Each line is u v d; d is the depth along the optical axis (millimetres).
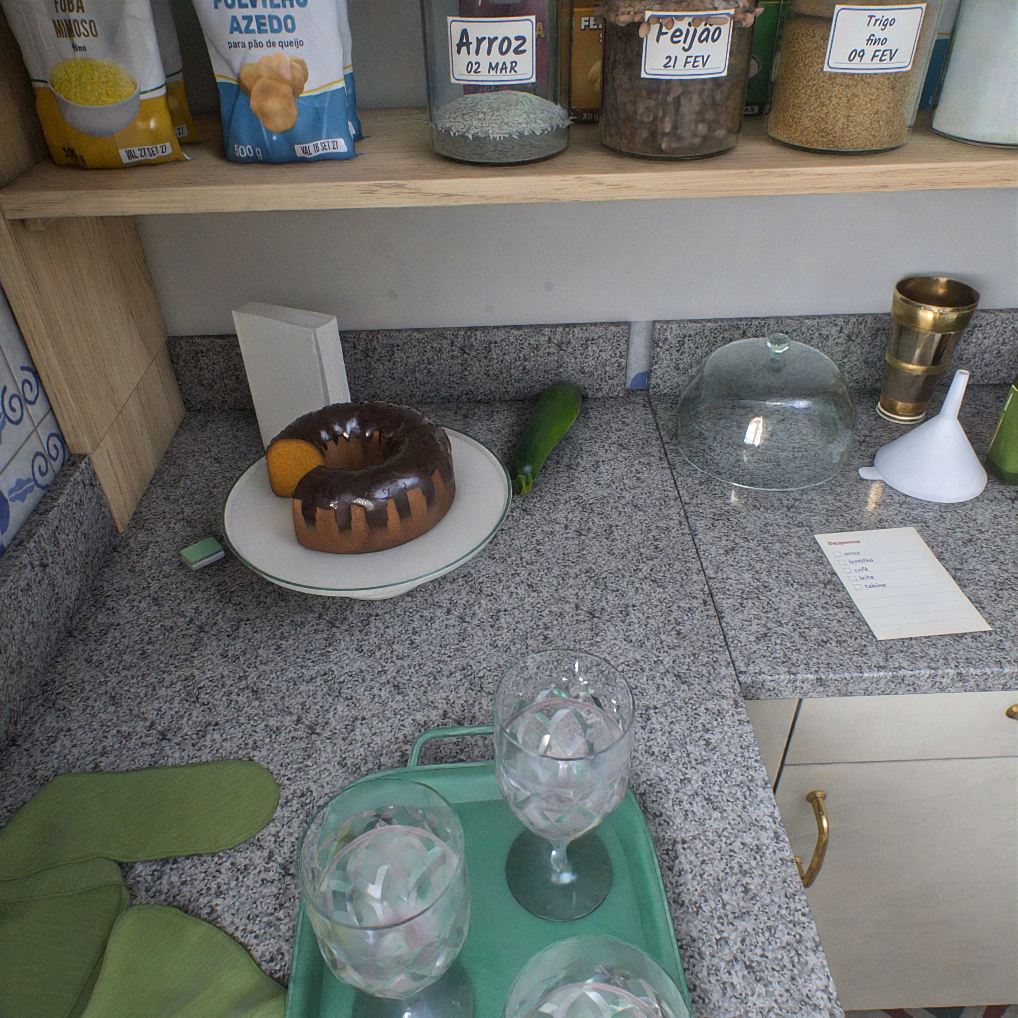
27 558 717
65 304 788
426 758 661
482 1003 516
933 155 706
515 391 1084
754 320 1037
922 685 729
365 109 882
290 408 950
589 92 797
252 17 659
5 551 717
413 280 1002
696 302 1029
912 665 726
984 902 1046
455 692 713
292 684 724
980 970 1161
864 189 700
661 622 773
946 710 814
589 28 764
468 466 837
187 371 1053
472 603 798
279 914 566
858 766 865
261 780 646
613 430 1032
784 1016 510
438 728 650
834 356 1067
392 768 655
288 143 714
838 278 1016
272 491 810
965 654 734
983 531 865
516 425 1046
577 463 978
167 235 961
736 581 814
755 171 688
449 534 753
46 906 569
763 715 811
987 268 1014
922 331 945
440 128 702
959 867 993
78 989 527
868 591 797
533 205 952
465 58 654
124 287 915
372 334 1031
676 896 570
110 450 868
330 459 788
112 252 889
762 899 567
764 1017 510
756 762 652
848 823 929
